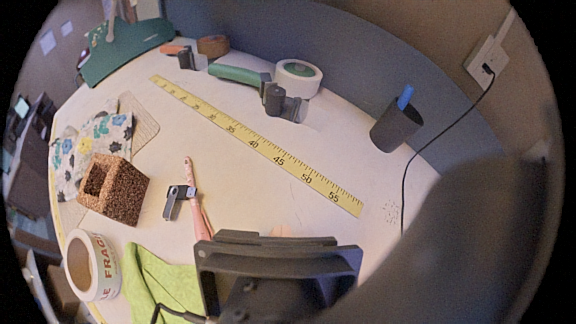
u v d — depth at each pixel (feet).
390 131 0.843
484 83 0.408
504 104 0.365
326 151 0.892
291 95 1.044
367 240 0.681
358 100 1.122
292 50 1.103
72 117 0.655
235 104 0.957
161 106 0.863
